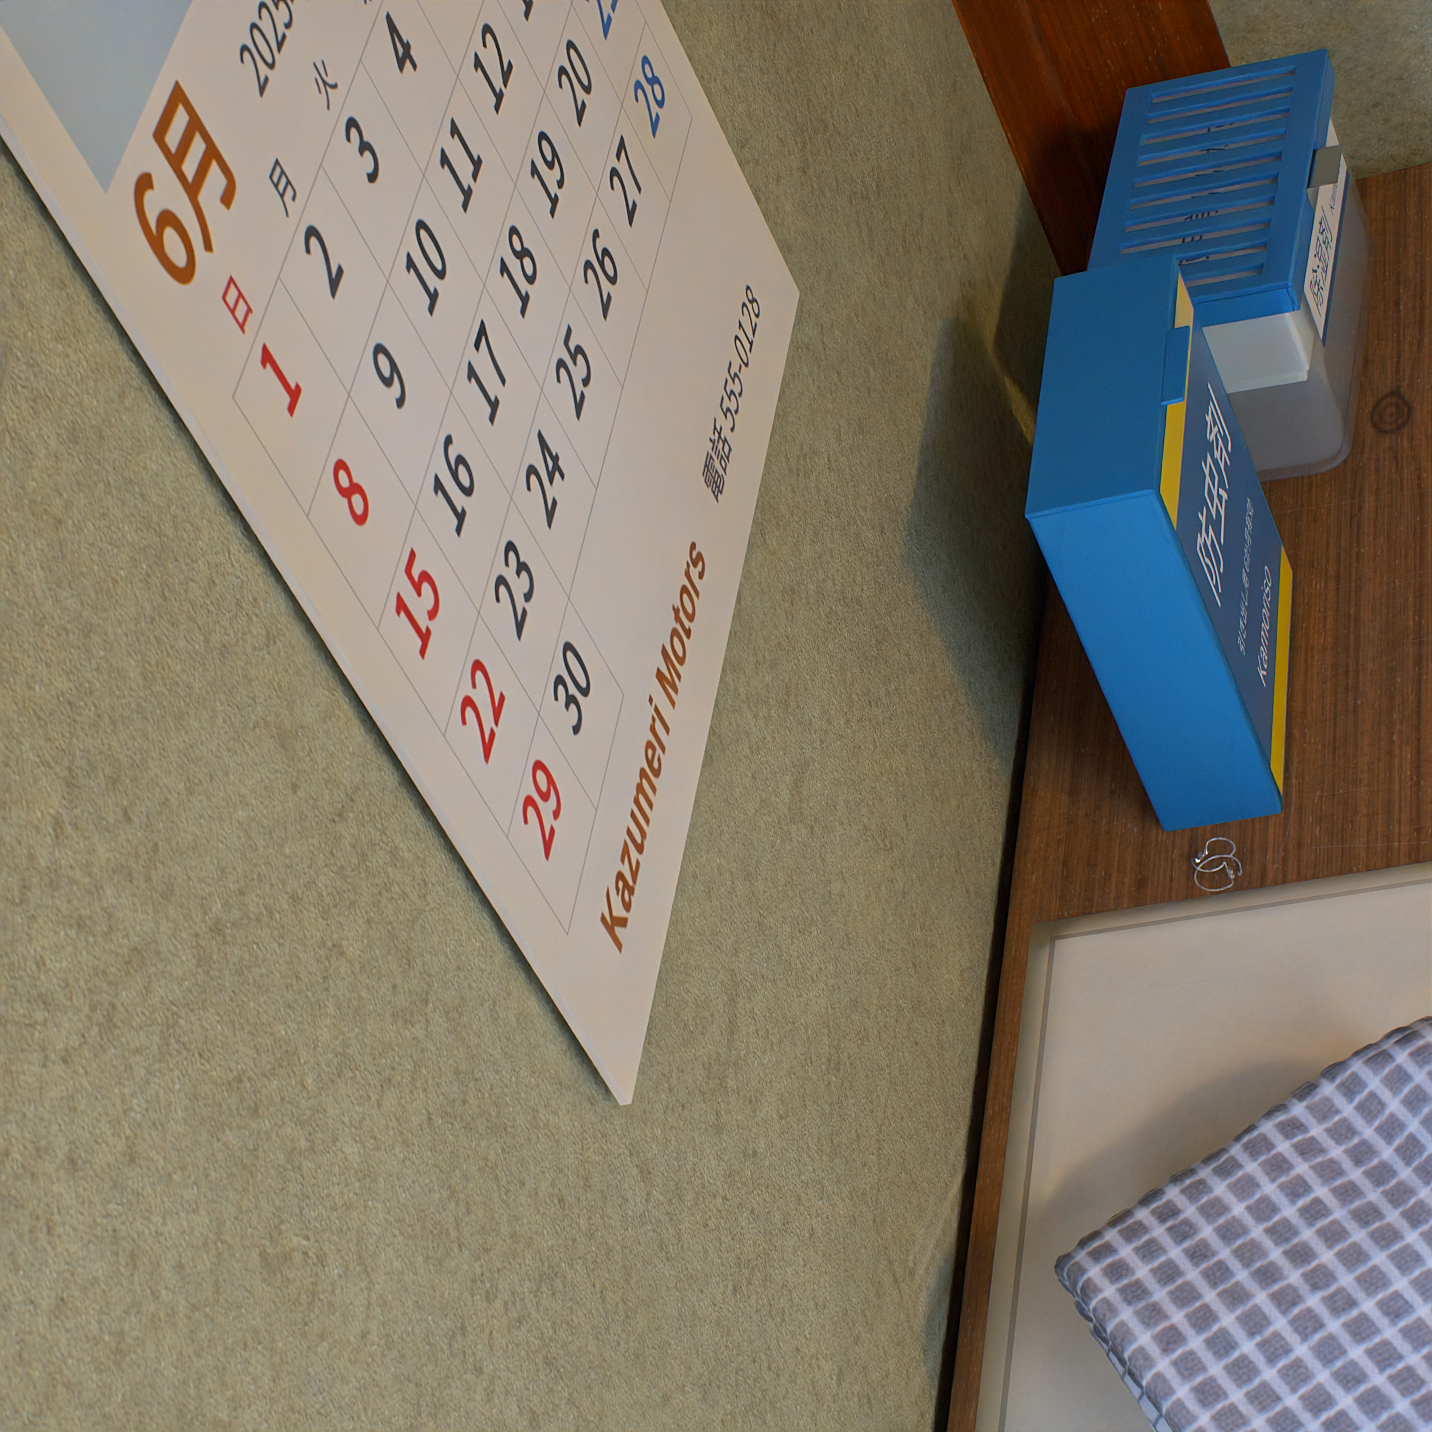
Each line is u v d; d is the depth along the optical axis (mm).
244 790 791
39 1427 675
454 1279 846
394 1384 809
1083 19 1546
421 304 901
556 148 1003
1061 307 1255
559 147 1005
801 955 1102
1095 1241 1071
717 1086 1020
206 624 788
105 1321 702
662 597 1018
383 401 871
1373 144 1573
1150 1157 1173
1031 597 1414
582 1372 903
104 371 765
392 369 879
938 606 1297
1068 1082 1211
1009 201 1486
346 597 834
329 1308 787
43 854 710
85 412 755
